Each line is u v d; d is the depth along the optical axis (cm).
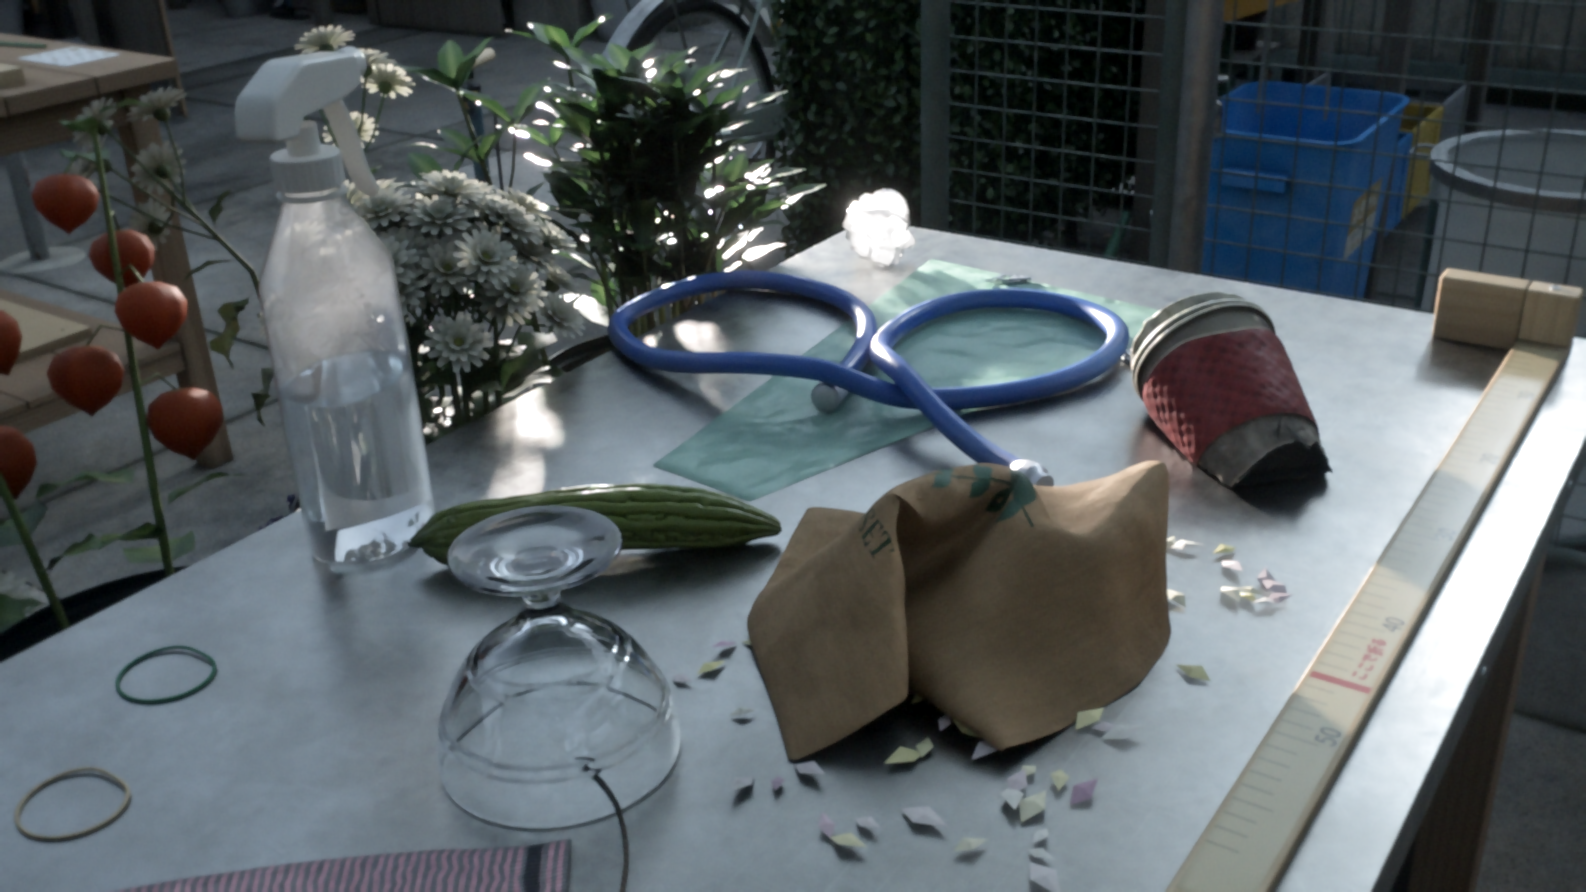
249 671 71.9
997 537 68.6
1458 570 76.2
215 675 71.7
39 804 63.5
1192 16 205.0
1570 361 99.1
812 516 81.7
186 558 254.6
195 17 741.8
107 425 305.1
